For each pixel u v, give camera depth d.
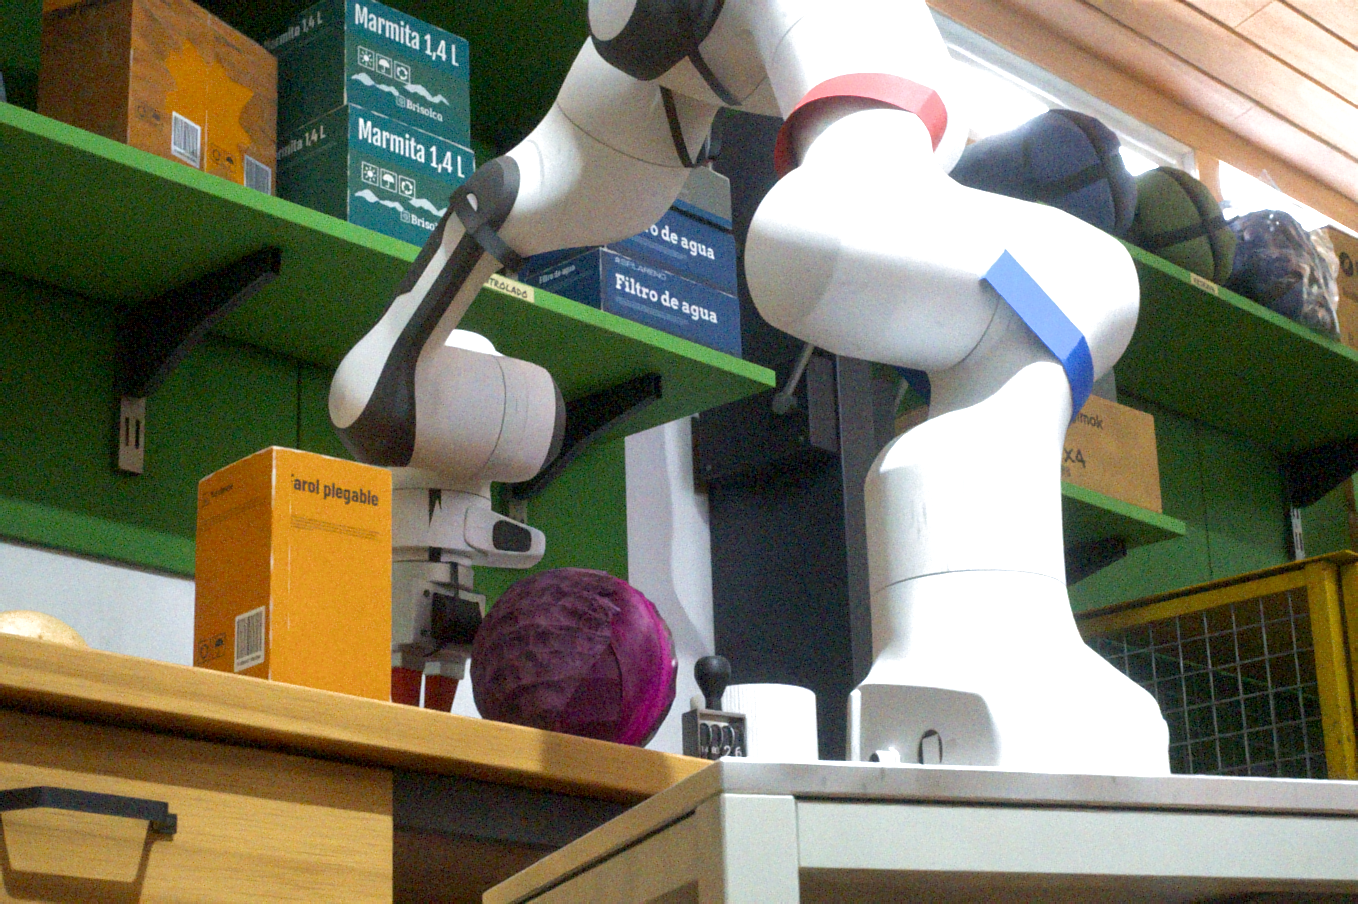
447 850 2.051
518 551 2.001
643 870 1.236
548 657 1.893
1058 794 1.194
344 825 1.666
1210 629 3.401
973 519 1.399
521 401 1.927
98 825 1.527
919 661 1.368
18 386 2.243
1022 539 1.402
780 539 2.824
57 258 2.220
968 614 1.376
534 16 2.497
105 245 2.196
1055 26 3.720
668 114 1.789
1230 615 3.332
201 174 2.099
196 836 1.577
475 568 2.602
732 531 2.876
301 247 2.215
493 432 1.916
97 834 1.525
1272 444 3.869
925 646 1.372
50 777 1.510
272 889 1.611
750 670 2.814
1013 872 1.176
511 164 1.837
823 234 1.410
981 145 3.131
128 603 2.285
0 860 1.472
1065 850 1.188
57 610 2.228
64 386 2.279
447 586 1.998
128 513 2.298
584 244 1.854
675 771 1.872
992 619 1.372
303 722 1.625
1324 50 3.934
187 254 2.221
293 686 1.627
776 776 1.149
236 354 2.436
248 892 1.597
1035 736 1.284
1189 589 3.198
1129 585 3.522
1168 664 3.548
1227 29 3.829
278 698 1.615
